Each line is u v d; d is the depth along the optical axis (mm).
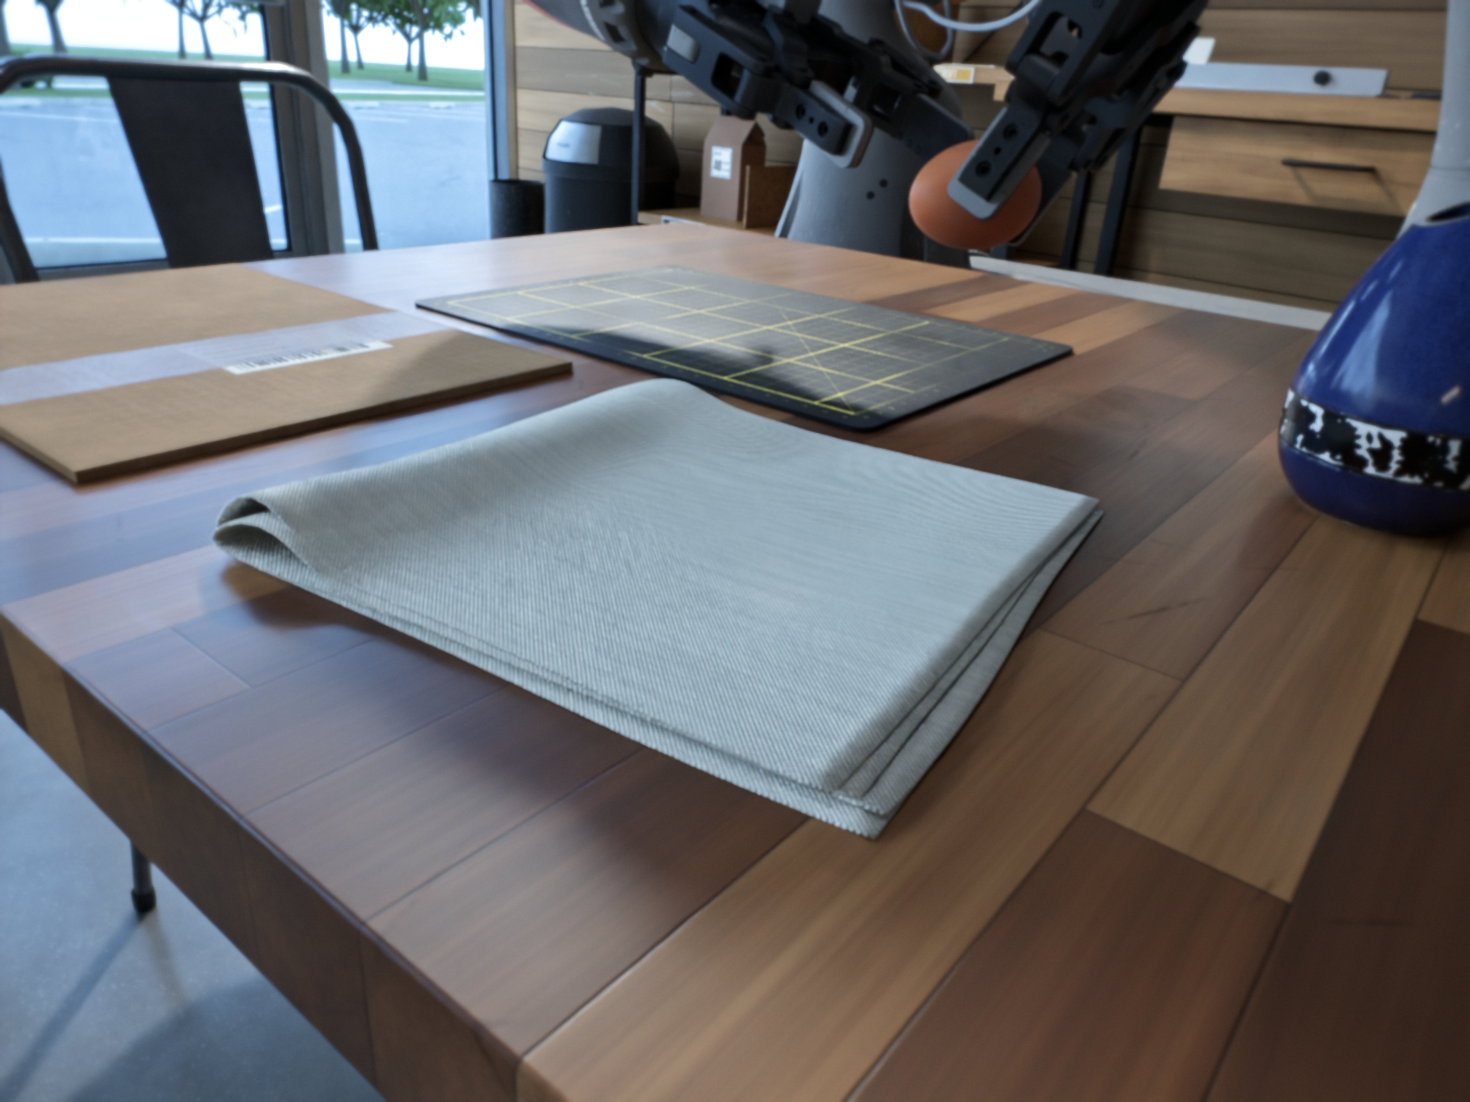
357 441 370
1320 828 202
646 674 229
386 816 189
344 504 281
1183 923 176
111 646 237
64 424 357
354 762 203
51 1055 974
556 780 202
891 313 622
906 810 200
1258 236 2251
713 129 2938
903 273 773
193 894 216
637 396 393
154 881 1183
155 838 221
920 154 489
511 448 336
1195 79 1786
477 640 241
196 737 208
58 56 884
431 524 292
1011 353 545
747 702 221
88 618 247
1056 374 520
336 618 254
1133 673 253
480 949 162
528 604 255
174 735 208
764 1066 146
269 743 207
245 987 1057
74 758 244
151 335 470
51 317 489
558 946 164
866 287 710
